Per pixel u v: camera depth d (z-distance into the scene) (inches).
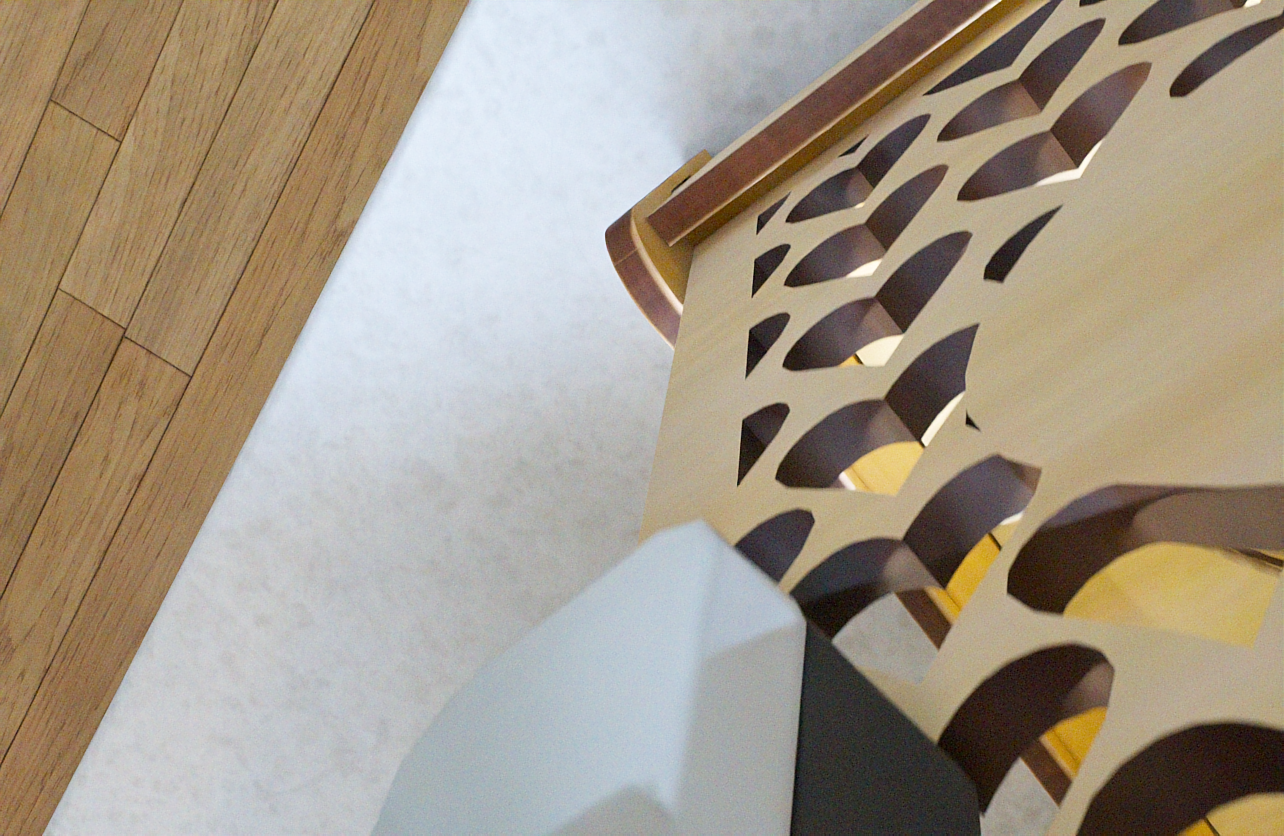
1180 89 4.35
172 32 41.56
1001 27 6.15
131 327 44.37
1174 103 4.20
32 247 44.21
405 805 2.29
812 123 6.24
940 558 3.31
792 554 3.86
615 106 8.35
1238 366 2.89
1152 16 5.05
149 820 10.32
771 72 8.15
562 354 8.82
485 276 8.77
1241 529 2.67
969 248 4.38
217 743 10.04
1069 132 4.79
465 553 9.31
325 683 9.76
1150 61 4.60
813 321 4.81
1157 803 2.27
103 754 10.23
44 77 42.61
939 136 5.54
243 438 44.79
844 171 6.06
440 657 9.55
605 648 2.13
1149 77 4.50
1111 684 2.57
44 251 44.17
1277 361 2.81
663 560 2.22
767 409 4.50
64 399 45.47
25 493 46.66
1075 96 4.82
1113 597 7.12
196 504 45.71
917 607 6.86
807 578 3.43
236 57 41.44
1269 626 2.26
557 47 8.32
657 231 6.53
